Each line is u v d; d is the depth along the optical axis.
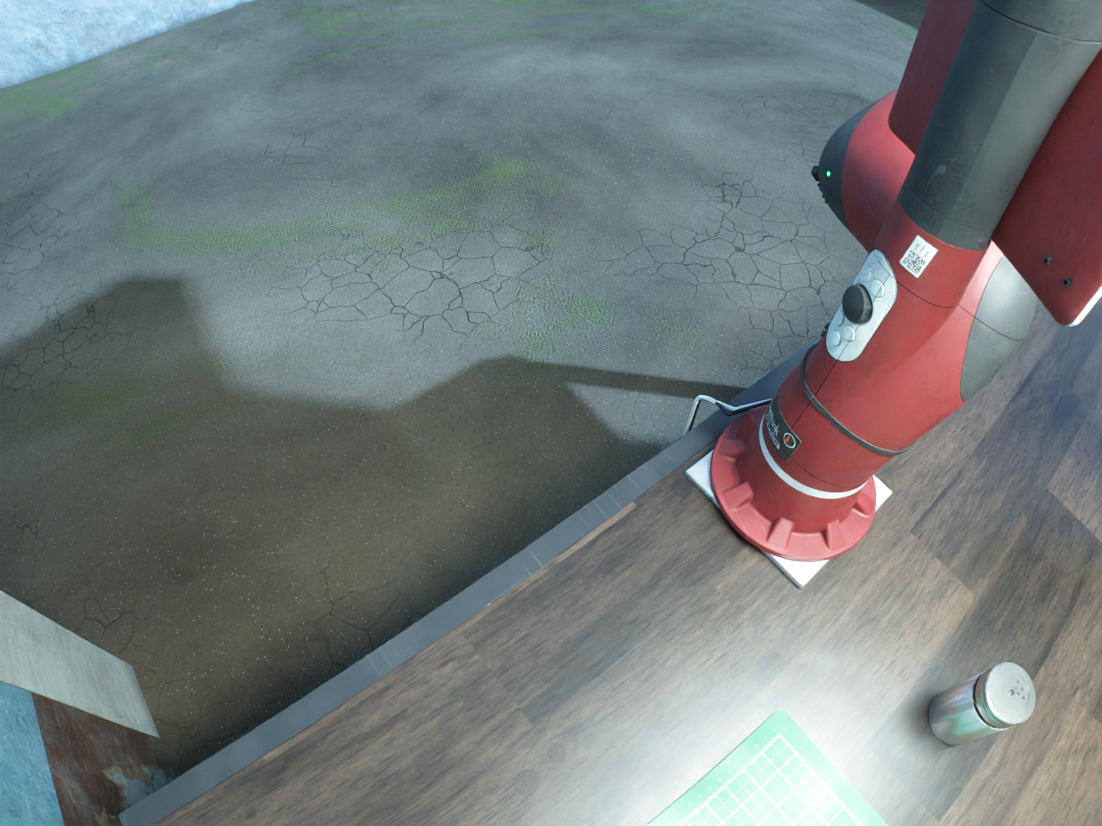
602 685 0.606
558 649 0.627
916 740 0.566
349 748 0.559
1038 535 0.705
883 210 0.509
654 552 0.691
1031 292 0.436
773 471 0.649
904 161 0.496
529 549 0.693
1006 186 0.343
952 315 0.452
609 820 0.530
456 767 0.555
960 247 0.390
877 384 0.506
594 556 0.687
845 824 0.518
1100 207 0.289
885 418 0.517
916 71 0.417
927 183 0.379
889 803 0.530
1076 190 0.302
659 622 0.645
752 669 0.616
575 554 0.688
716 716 0.588
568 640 0.632
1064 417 0.823
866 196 0.528
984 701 0.489
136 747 1.055
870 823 0.517
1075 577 0.668
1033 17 0.262
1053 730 0.559
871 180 0.521
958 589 0.664
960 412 0.819
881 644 0.629
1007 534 0.706
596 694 0.601
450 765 0.556
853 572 0.679
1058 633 0.626
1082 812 0.508
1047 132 0.310
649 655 0.625
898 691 0.598
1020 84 0.288
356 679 0.603
